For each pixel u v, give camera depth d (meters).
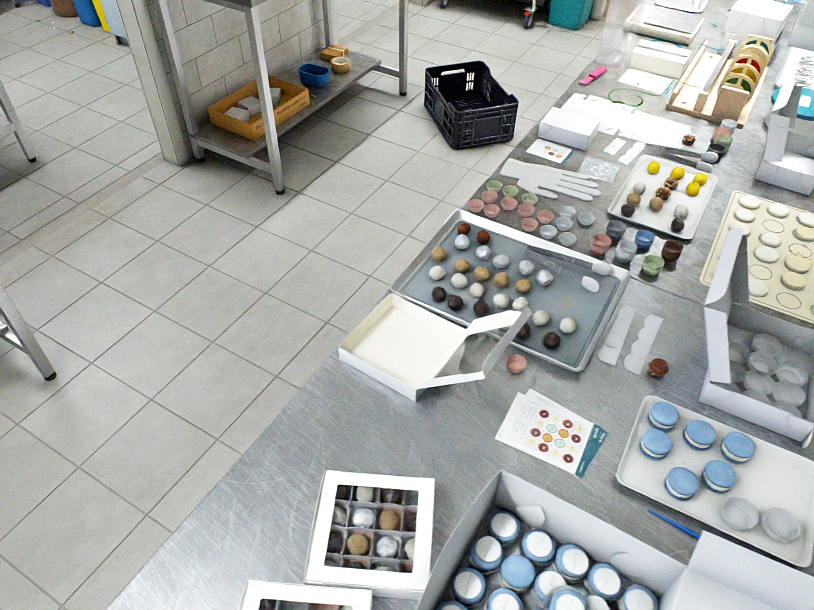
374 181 3.055
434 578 0.792
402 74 3.546
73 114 3.448
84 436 2.054
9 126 2.956
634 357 1.155
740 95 1.665
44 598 1.704
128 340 2.339
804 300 1.263
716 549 0.728
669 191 1.476
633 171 1.551
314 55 3.629
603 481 0.984
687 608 0.750
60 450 2.017
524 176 1.541
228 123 3.020
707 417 1.069
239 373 2.241
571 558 0.867
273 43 3.365
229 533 0.917
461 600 0.834
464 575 0.849
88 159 3.151
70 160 3.143
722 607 0.747
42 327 2.377
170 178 3.049
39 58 3.906
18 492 1.915
